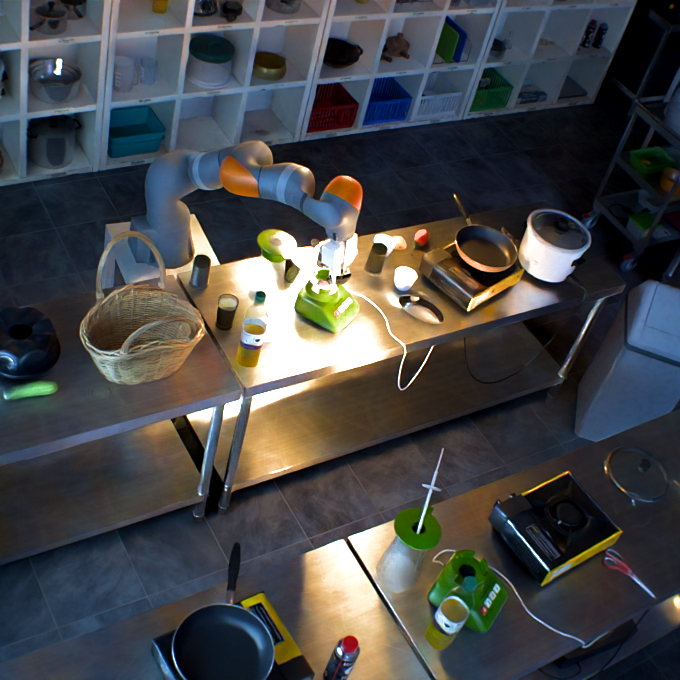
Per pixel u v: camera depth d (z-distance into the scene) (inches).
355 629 108.41
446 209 224.71
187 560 146.02
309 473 162.71
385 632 108.95
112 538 145.75
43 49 193.89
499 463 173.48
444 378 174.11
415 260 157.22
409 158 236.39
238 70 211.61
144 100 200.17
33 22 182.36
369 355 139.90
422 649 108.42
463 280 150.03
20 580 137.41
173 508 143.77
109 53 188.00
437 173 234.47
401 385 170.54
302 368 134.95
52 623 133.97
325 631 107.43
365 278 151.34
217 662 97.15
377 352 140.47
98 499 140.74
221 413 133.11
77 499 139.92
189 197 207.18
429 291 152.54
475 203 229.08
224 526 151.74
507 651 110.51
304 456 154.81
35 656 97.85
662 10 256.78
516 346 184.43
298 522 155.33
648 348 164.90
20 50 178.04
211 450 138.32
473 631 111.46
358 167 228.85
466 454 173.28
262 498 157.07
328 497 160.10
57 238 189.33
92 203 198.97
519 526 118.82
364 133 239.89
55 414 120.10
